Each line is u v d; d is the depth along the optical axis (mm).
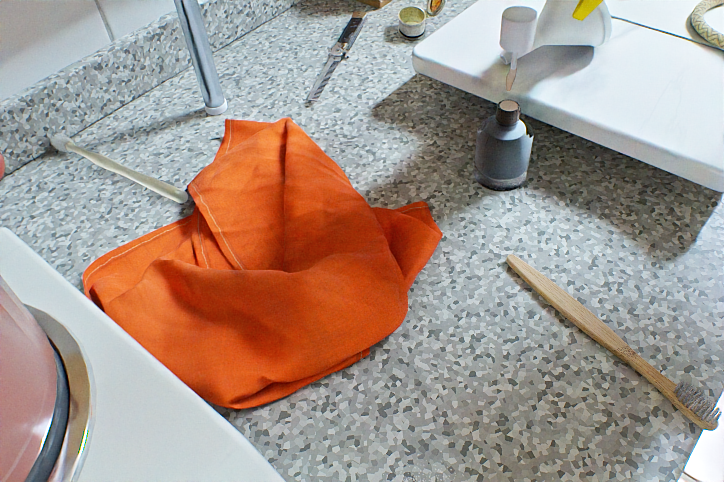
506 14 424
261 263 473
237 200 504
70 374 345
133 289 432
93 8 583
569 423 379
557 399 390
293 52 688
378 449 375
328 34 710
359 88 633
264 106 622
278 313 406
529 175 530
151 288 445
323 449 378
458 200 515
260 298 411
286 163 517
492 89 533
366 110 607
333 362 399
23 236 519
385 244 447
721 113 484
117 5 601
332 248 461
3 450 272
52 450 311
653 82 517
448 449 373
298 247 464
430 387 401
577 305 430
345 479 364
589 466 360
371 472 366
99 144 597
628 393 390
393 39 693
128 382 346
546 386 396
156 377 347
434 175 537
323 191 494
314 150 535
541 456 366
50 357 325
